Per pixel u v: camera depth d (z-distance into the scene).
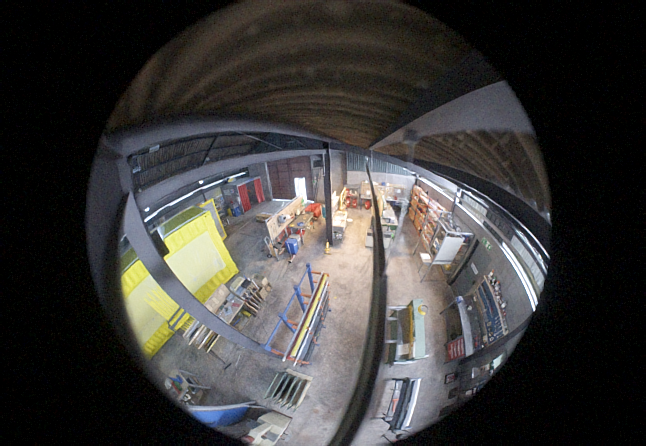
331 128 1.737
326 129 1.994
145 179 2.473
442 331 1.690
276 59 0.196
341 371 1.628
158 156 2.492
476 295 1.368
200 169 0.759
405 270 4.005
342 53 0.158
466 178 0.858
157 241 0.540
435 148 0.852
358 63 0.179
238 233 7.022
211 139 5.006
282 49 0.154
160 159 2.739
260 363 1.728
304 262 4.933
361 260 4.782
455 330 1.399
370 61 0.161
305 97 0.583
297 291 1.968
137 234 0.256
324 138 2.980
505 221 0.909
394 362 1.219
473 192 1.405
